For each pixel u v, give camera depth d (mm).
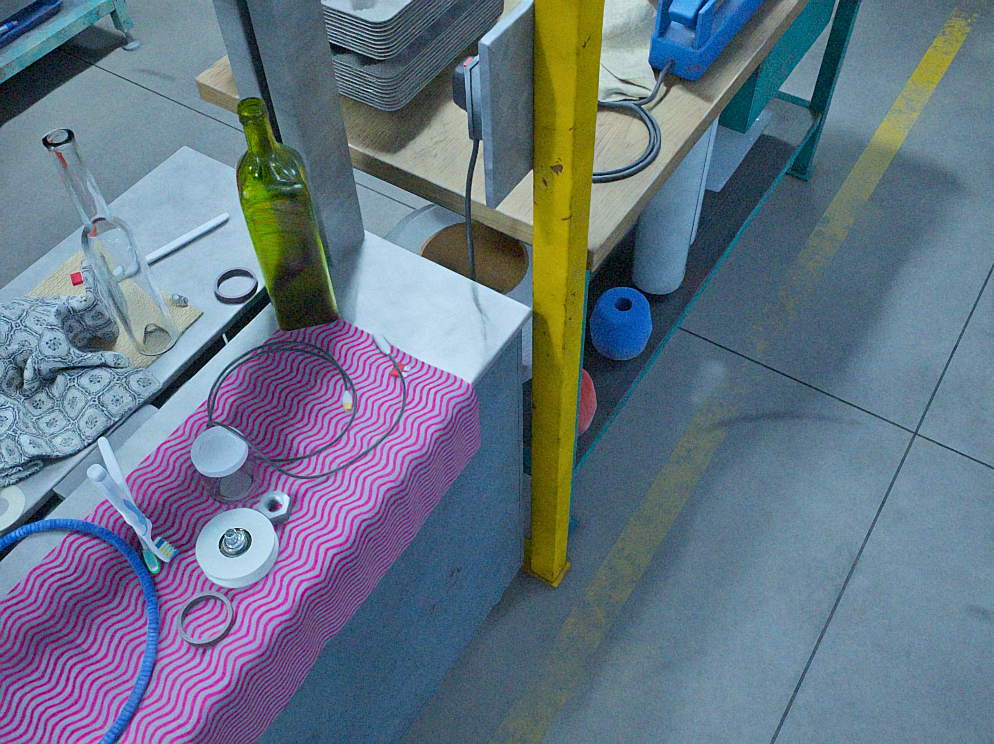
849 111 2658
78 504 1036
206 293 1220
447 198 1270
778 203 2442
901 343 2156
